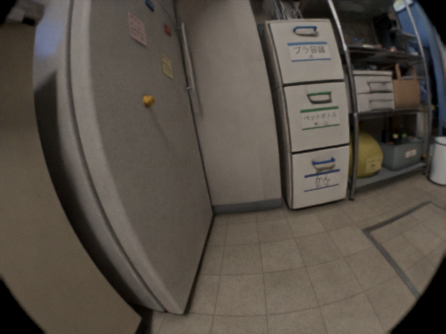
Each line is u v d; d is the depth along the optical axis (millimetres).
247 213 810
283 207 786
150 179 316
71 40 162
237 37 634
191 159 596
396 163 594
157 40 405
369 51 469
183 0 612
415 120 668
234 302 344
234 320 286
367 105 561
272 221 696
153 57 379
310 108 594
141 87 318
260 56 642
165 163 393
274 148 731
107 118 215
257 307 314
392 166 619
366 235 413
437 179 387
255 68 659
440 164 367
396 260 251
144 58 333
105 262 272
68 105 191
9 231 82
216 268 489
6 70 86
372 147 629
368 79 530
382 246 332
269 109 694
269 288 367
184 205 464
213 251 579
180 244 385
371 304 184
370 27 729
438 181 378
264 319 272
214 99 720
